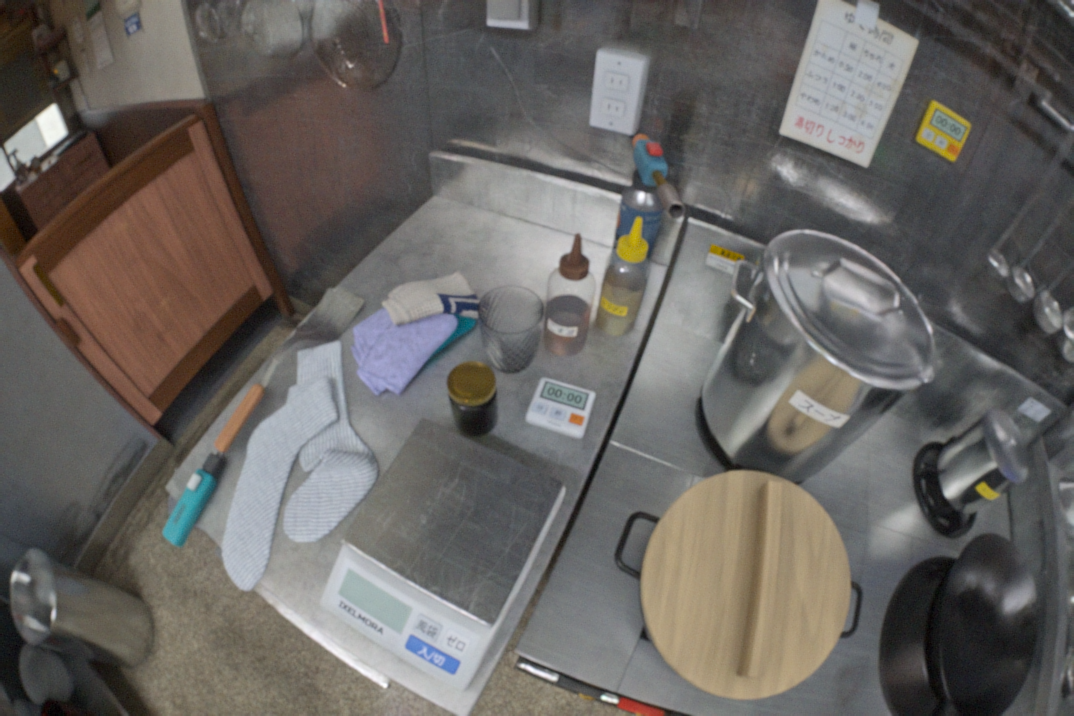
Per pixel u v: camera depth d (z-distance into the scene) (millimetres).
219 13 689
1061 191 294
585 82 614
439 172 822
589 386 591
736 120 553
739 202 645
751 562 467
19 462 627
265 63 815
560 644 494
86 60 1089
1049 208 325
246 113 972
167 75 975
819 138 487
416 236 787
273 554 420
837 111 459
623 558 572
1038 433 517
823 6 372
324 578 411
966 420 626
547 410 547
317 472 480
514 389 584
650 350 814
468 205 854
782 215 622
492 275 723
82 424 867
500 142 762
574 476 508
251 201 1281
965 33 274
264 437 509
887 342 412
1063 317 350
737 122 554
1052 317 365
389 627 365
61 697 419
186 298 1199
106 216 809
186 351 1258
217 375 1505
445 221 818
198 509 428
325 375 578
